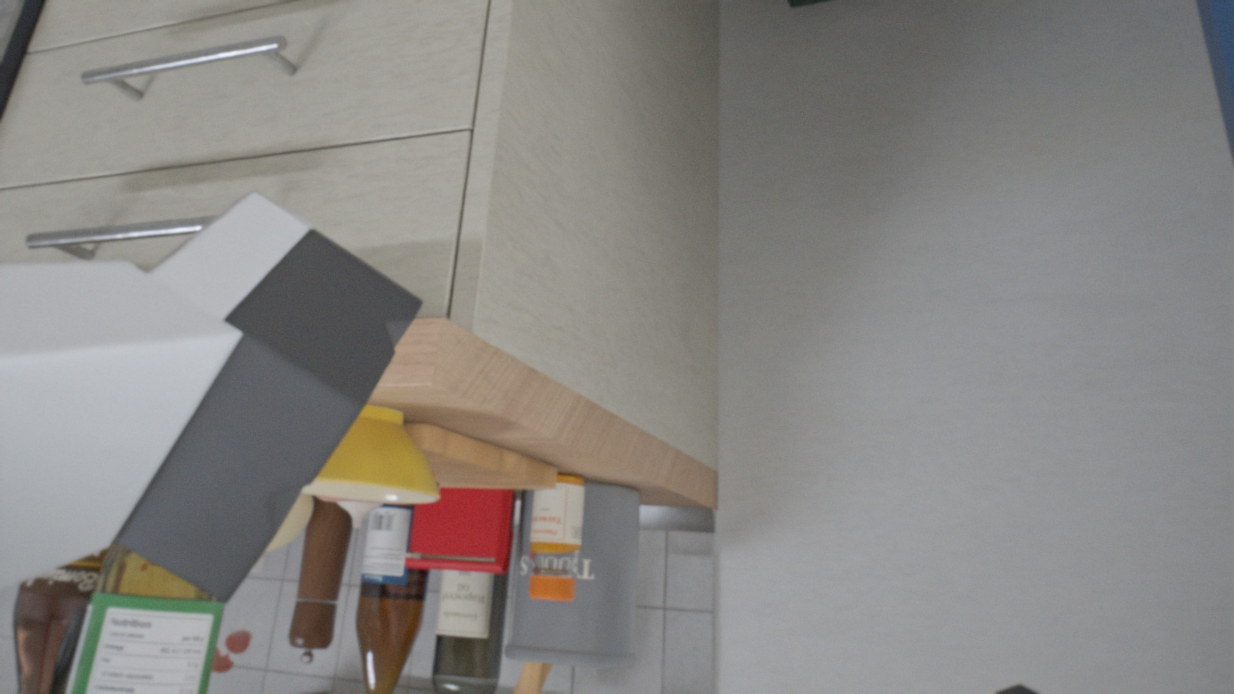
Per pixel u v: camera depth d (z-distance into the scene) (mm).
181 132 776
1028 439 960
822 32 1257
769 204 1179
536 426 656
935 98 1157
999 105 1122
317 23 770
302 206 690
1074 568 898
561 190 743
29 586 639
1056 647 877
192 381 53
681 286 1012
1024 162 1082
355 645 1126
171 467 57
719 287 1157
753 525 1024
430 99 688
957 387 1007
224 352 54
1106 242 1013
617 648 837
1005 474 955
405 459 587
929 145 1134
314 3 782
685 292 1024
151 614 573
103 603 578
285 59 744
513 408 628
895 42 1210
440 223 636
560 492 830
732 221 1188
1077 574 896
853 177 1153
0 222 814
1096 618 875
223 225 61
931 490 974
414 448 604
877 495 991
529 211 685
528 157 694
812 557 989
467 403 582
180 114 786
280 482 57
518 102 688
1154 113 1051
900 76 1187
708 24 1261
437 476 784
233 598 1215
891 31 1219
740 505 1038
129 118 809
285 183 707
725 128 1250
